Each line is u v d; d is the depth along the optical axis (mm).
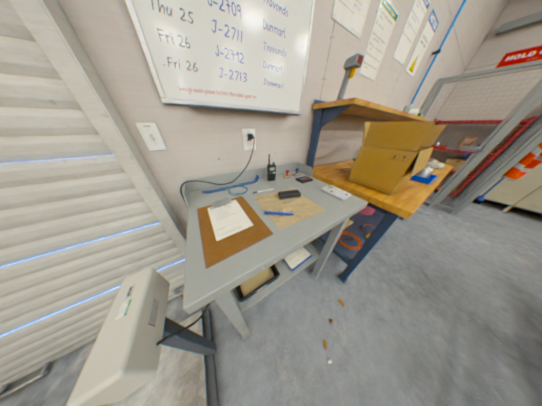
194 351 512
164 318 329
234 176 770
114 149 413
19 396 558
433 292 977
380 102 1256
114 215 520
